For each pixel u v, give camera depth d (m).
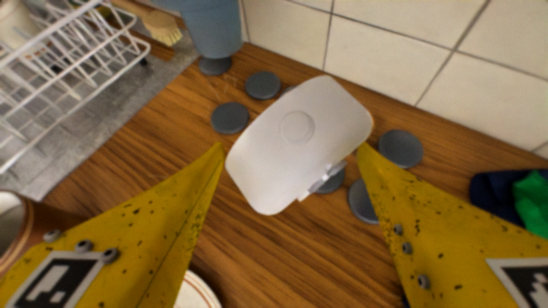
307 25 0.345
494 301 0.051
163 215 0.079
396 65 0.316
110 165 0.328
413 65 0.303
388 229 0.092
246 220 0.281
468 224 0.070
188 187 0.095
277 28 0.379
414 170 0.298
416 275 0.072
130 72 0.424
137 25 0.483
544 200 0.253
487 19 0.227
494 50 0.243
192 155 0.328
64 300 0.054
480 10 0.227
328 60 0.373
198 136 0.342
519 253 0.060
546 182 0.266
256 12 0.377
